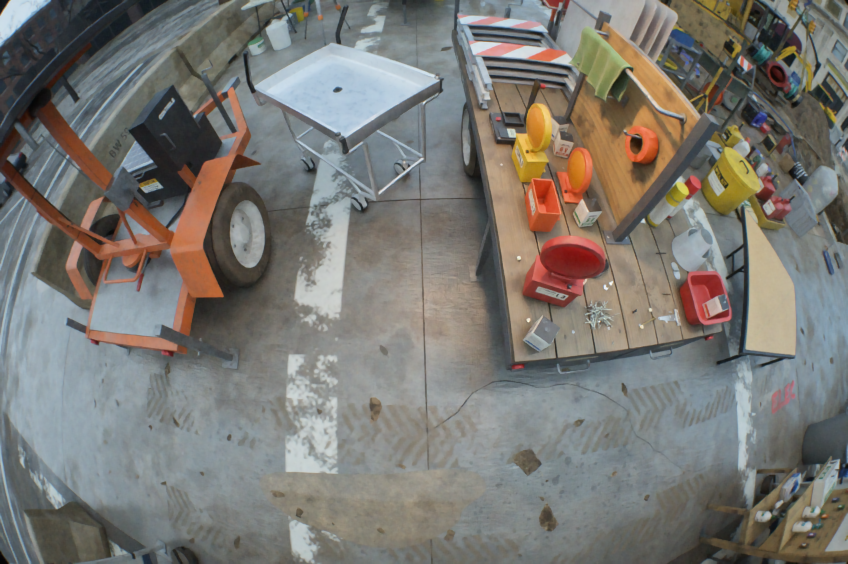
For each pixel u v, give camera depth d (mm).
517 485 1294
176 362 1532
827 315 1486
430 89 1316
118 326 1167
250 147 2255
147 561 800
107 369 1472
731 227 1917
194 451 1318
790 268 1749
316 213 1936
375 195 1623
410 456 1370
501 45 1394
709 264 1765
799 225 1853
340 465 1346
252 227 1670
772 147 2356
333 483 1305
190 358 1547
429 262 1781
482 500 1270
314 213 1935
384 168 2077
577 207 1074
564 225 1100
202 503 1188
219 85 2861
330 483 1305
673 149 673
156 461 1256
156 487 1179
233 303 1692
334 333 1621
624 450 1322
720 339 1531
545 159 1068
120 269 1314
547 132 931
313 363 1556
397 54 2815
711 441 1261
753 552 478
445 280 1736
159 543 991
